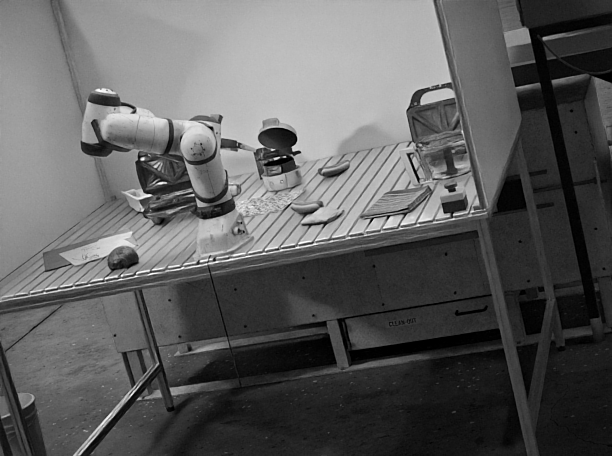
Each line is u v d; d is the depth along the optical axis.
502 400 5.230
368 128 5.544
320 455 5.140
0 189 4.967
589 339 5.628
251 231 4.653
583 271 5.508
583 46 5.405
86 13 5.658
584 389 5.137
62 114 5.573
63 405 6.433
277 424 5.553
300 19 5.486
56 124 5.504
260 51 5.552
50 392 6.675
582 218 5.578
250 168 5.687
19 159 5.149
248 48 5.559
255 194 5.234
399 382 5.684
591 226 5.578
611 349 5.460
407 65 5.448
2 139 5.048
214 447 5.472
